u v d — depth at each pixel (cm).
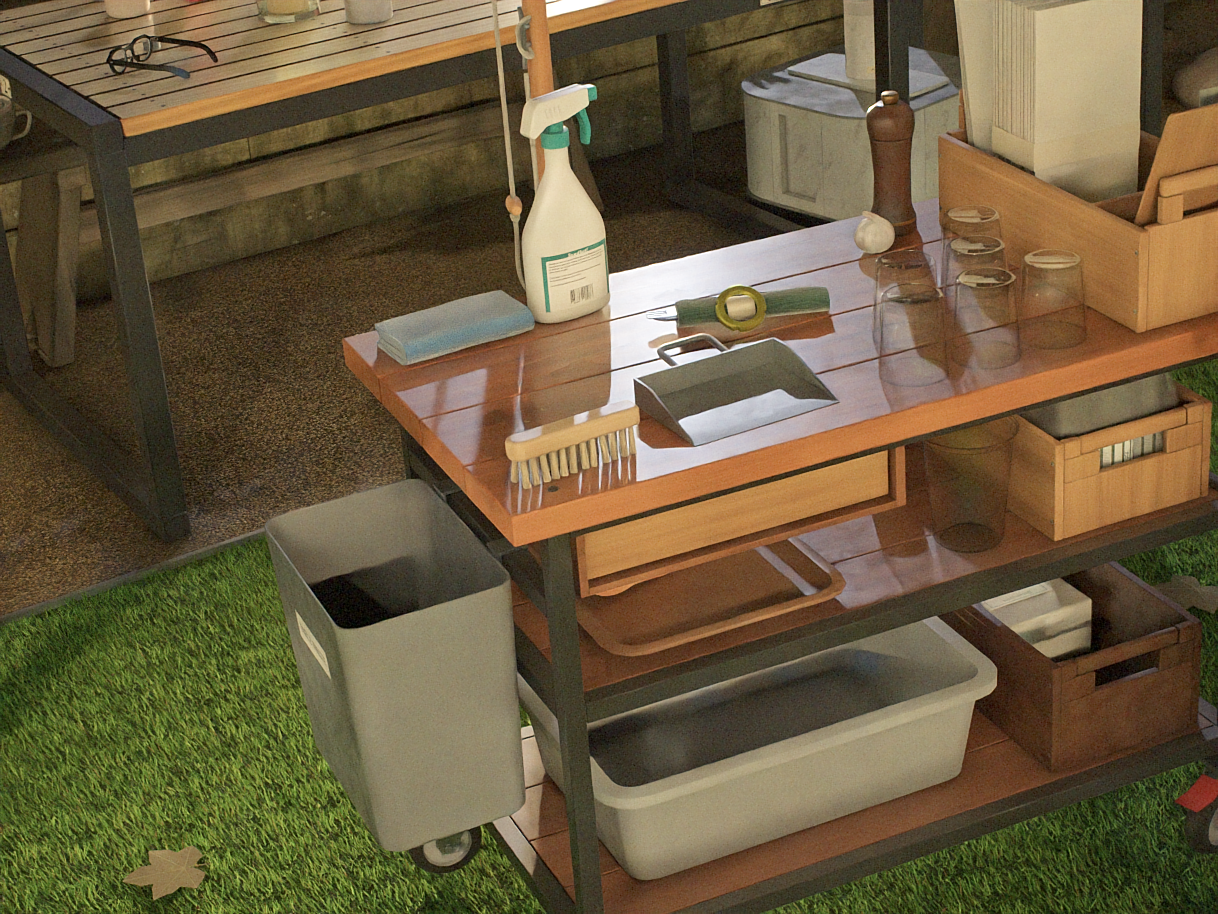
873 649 300.3
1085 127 273.3
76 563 389.1
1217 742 286.5
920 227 290.4
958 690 272.8
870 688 301.5
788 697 301.2
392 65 384.9
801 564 265.0
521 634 257.7
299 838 312.5
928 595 258.7
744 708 299.7
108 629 368.1
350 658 240.6
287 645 361.0
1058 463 263.3
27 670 359.5
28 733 343.2
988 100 283.3
